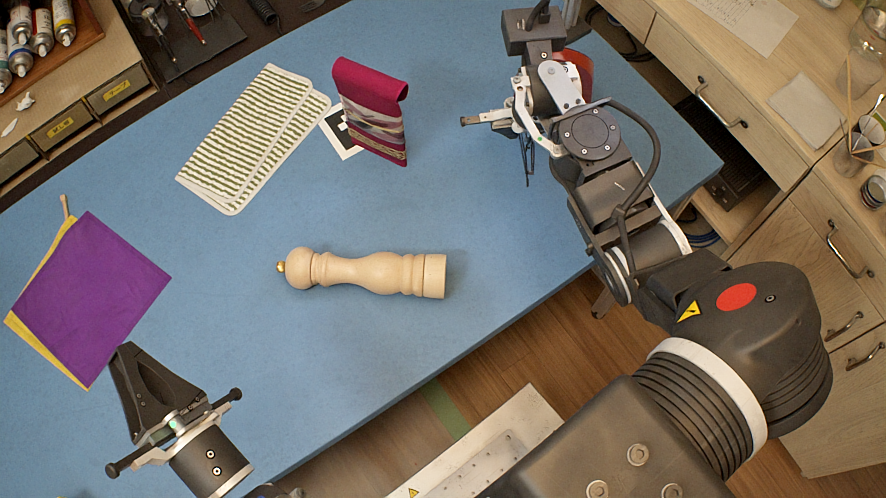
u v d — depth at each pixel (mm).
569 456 341
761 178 1300
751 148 1066
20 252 910
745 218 1342
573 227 918
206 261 902
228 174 951
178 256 905
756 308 394
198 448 509
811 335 380
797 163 980
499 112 798
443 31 1058
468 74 1022
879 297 942
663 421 348
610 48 1046
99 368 838
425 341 856
